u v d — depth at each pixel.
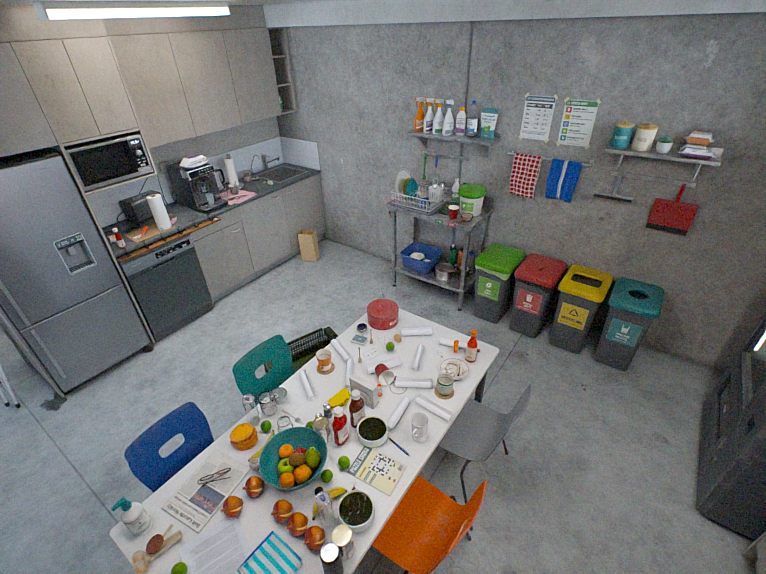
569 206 3.120
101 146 2.829
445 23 3.017
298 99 4.242
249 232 4.032
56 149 2.601
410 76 3.382
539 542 2.101
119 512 2.308
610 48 2.513
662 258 2.907
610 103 2.649
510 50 2.847
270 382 2.376
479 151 3.338
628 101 2.587
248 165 4.450
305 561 1.414
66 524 2.262
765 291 2.638
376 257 4.650
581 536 2.118
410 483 1.640
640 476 2.377
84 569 2.070
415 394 2.020
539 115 2.936
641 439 2.580
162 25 3.031
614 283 3.198
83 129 2.708
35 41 2.383
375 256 4.670
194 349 3.442
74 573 2.057
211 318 3.796
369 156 4.045
